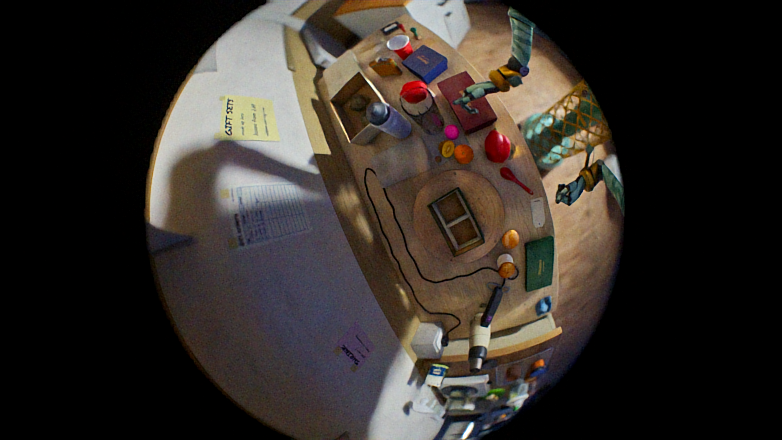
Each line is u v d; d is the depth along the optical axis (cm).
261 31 34.6
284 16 44.7
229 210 24.2
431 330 55.3
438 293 57.2
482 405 34.6
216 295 16.4
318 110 62.1
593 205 53.1
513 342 37.3
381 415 25.4
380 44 47.0
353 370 30.8
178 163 13.0
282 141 41.7
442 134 46.5
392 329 49.7
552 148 60.9
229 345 13.3
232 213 24.7
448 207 47.5
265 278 26.7
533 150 68.1
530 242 37.8
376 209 63.6
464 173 43.6
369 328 42.6
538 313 34.9
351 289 44.2
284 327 25.0
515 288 42.2
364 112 54.0
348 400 23.8
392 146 55.5
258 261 26.9
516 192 38.8
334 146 62.8
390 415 27.1
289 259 33.2
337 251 45.9
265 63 39.5
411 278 61.8
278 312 25.7
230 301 18.4
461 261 48.5
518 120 80.8
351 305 41.7
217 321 14.0
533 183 35.4
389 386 35.4
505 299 44.3
